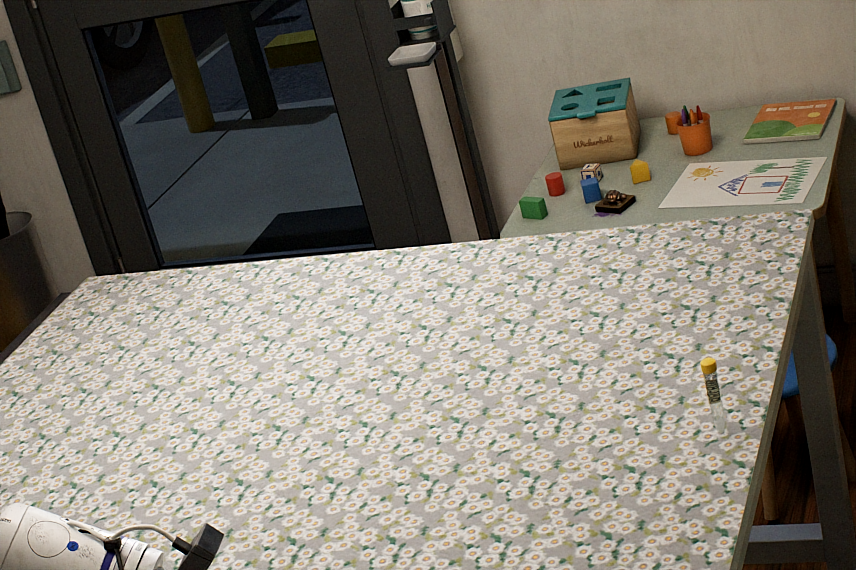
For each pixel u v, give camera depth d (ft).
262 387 7.816
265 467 7.098
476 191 12.435
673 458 6.295
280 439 7.295
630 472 6.289
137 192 14.286
